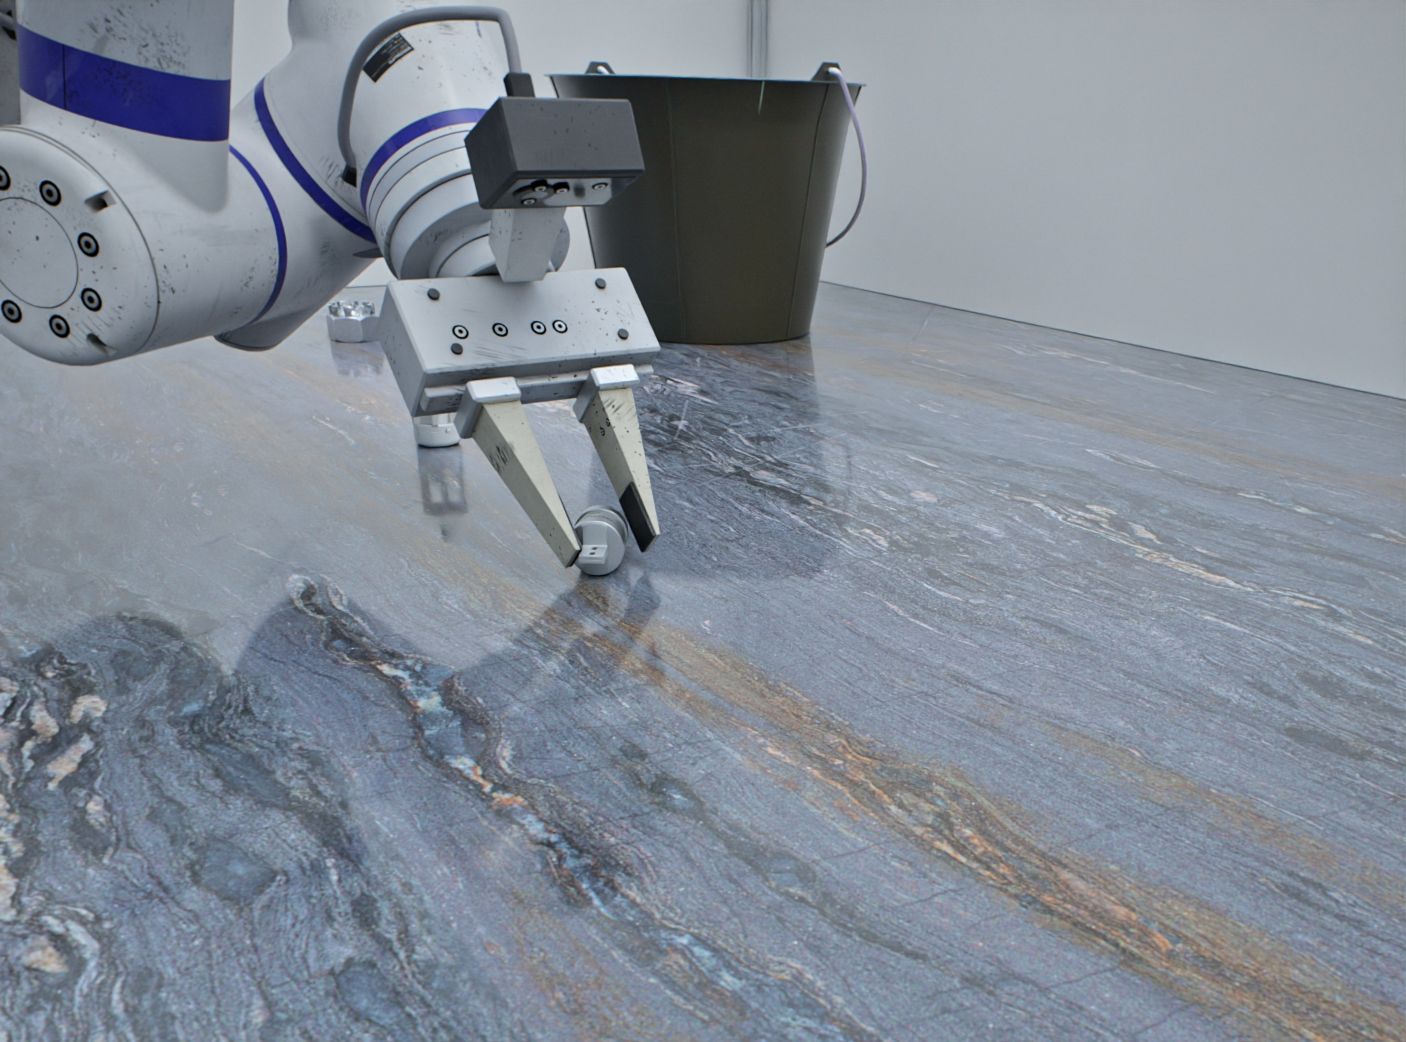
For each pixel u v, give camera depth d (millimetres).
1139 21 1214
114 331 554
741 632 568
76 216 529
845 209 1658
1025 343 1314
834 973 346
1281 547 704
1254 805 437
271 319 711
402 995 332
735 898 377
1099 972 349
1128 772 457
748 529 708
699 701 501
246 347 727
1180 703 512
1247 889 389
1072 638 573
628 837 407
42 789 424
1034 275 1413
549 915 367
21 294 552
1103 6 1243
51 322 556
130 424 891
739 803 429
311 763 446
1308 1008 337
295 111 632
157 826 405
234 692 497
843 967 348
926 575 645
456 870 387
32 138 520
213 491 747
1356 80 1056
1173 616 602
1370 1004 340
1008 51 1358
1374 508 781
